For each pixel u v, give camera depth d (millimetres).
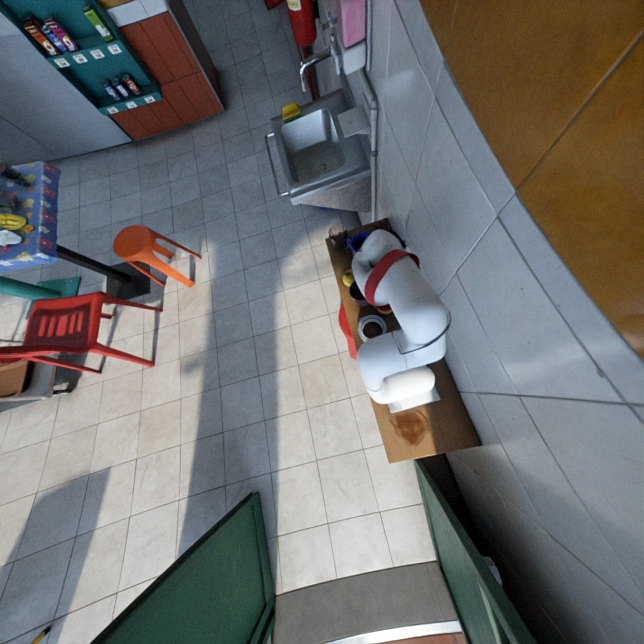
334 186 1138
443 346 428
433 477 1448
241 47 2965
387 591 1359
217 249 2241
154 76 2446
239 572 1265
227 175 2486
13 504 1872
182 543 1599
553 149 303
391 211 1005
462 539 690
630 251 261
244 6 3120
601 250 282
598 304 301
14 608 1690
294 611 1410
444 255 636
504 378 535
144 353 2052
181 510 1652
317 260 2016
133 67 2384
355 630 1348
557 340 369
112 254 2436
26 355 1551
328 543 1454
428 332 382
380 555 1398
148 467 1772
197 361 1945
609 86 252
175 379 1933
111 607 1587
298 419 1674
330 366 1739
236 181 2442
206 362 1928
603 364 320
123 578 1614
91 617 1595
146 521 1675
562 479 474
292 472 1588
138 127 2743
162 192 2571
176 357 1989
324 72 1781
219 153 2592
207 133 2704
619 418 329
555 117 296
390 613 1339
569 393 383
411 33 548
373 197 1184
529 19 310
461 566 811
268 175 2389
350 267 1047
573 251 309
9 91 2468
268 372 1811
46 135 2732
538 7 301
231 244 2229
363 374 476
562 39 282
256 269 2101
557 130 296
